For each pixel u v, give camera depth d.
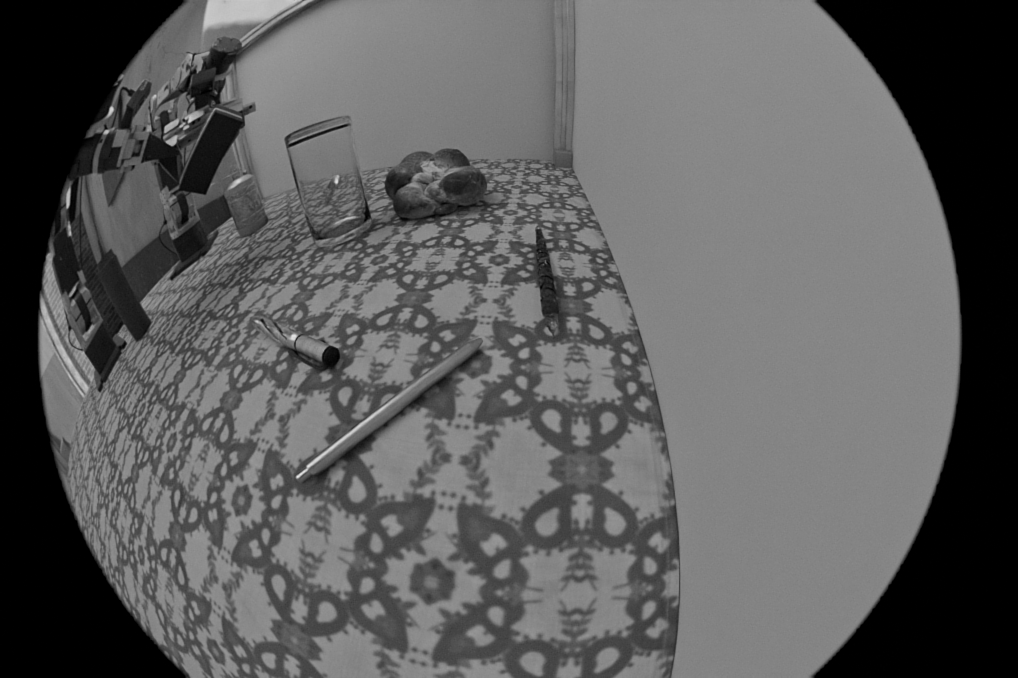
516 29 0.371
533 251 0.269
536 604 0.082
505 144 0.587
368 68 0.438
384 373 0.170
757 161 0.058
